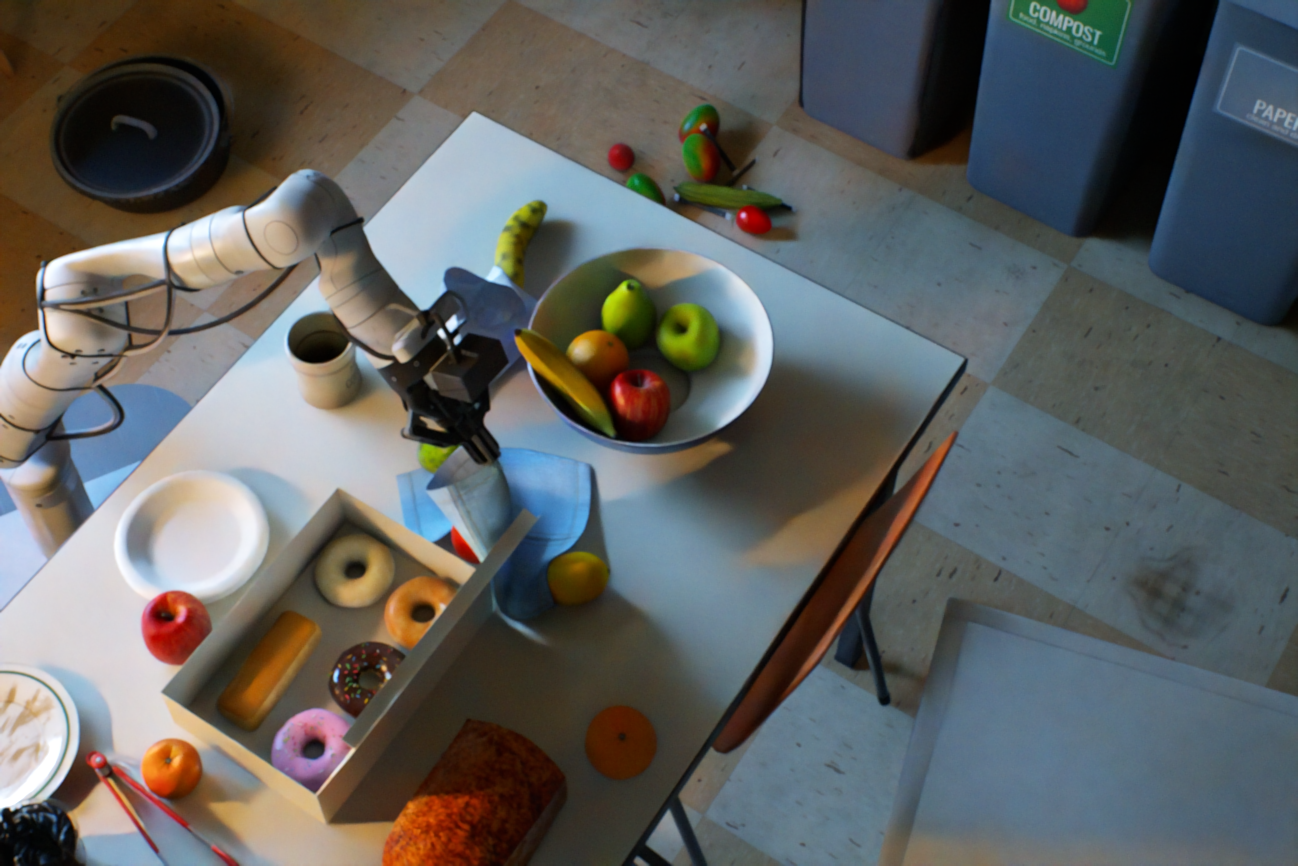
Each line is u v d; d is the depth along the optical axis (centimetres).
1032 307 326.2
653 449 210.4
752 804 275.5
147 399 279.4
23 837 185.6
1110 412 313.9
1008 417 313.4
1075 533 300.9
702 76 357.1
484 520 201.1
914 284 329.1
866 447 221.2
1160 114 333.7
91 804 196.7
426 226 240.1
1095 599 294.2
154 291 197.0
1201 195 308.6
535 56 360.1
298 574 211.2
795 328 230.9
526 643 207.0
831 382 226.4
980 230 335.8
